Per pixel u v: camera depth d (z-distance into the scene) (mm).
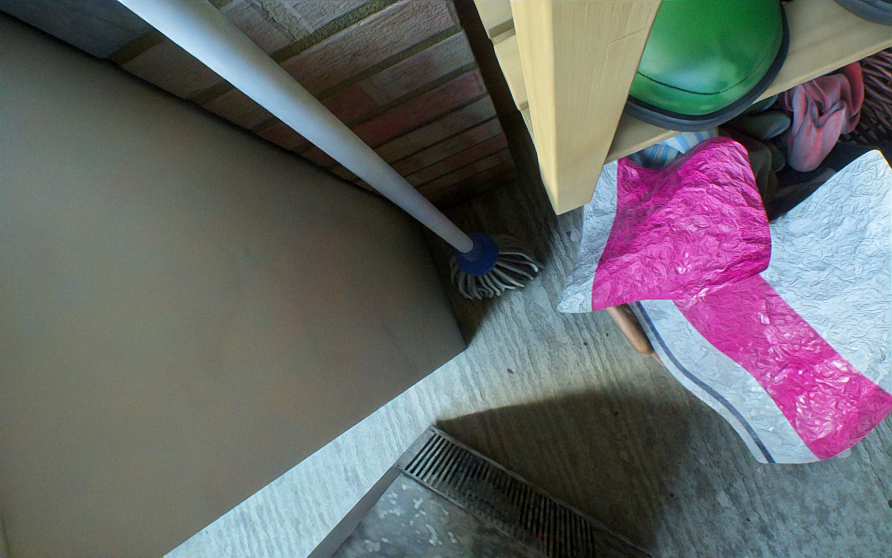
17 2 254
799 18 279
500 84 801
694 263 534
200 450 287
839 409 524
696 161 535
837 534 861
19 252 231
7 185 238
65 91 292
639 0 105
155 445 260
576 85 138
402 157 670
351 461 1075
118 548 223
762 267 485
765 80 259
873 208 491
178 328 306
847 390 518
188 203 360
